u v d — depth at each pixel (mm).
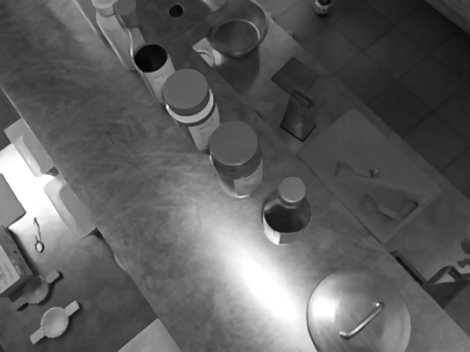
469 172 2102
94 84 771
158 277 640
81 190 702
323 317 515
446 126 2196
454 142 2162
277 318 604
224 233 654
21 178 1444
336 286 526
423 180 1286
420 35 2397
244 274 630
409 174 1296
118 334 1238
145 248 658
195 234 658
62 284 1305
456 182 2091
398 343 499
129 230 670
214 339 603
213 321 611
